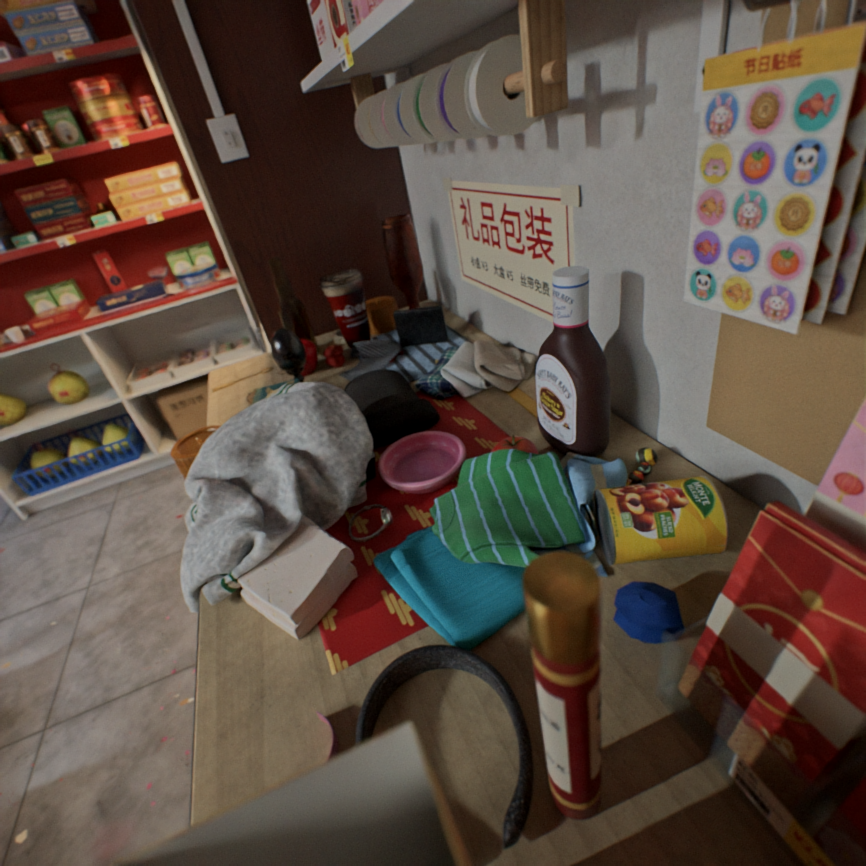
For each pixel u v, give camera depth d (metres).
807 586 0.279
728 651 0.332
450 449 0.706
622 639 0.433
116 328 2.569
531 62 0.432
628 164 0.532
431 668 0.442
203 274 2.332
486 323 1.048
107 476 2.574
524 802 0.334
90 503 2.488
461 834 0.342
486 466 0.608
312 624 0.511
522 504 0.564
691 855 0.308
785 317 0.342
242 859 0.187
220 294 2.661
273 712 0.445
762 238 0.337
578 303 0.552
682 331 0.543
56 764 1.363
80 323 2.223
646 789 0.341
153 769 1.295
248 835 0.181
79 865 1.144
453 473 0.637
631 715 0.381
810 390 0.414
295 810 0.184
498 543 0.508
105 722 1.440
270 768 0.405
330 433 0.613
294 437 0.617
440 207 1.060
